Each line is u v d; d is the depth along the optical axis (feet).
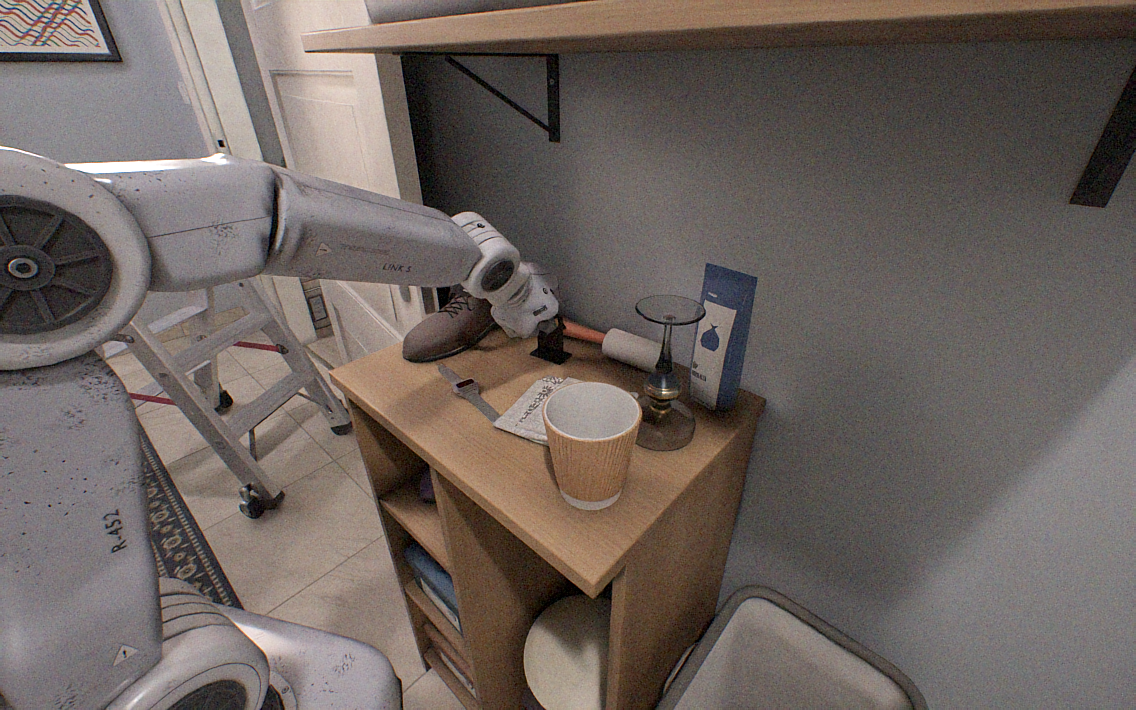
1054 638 1.931
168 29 6.237
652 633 2.237
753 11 0.879
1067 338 1.575
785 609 2.541
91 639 0.887
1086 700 1.937
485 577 2.707
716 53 1.969
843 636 2.390
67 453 0.809
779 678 2.770
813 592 2.658
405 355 2.628
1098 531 1.708
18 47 6.514
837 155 1.817
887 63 1.622
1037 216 1.517
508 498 1.800
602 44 1.425
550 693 2.791
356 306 4.475
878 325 1.940
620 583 1.779
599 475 1.627
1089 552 1.749
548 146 2.749
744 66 1.918
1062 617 1.885
